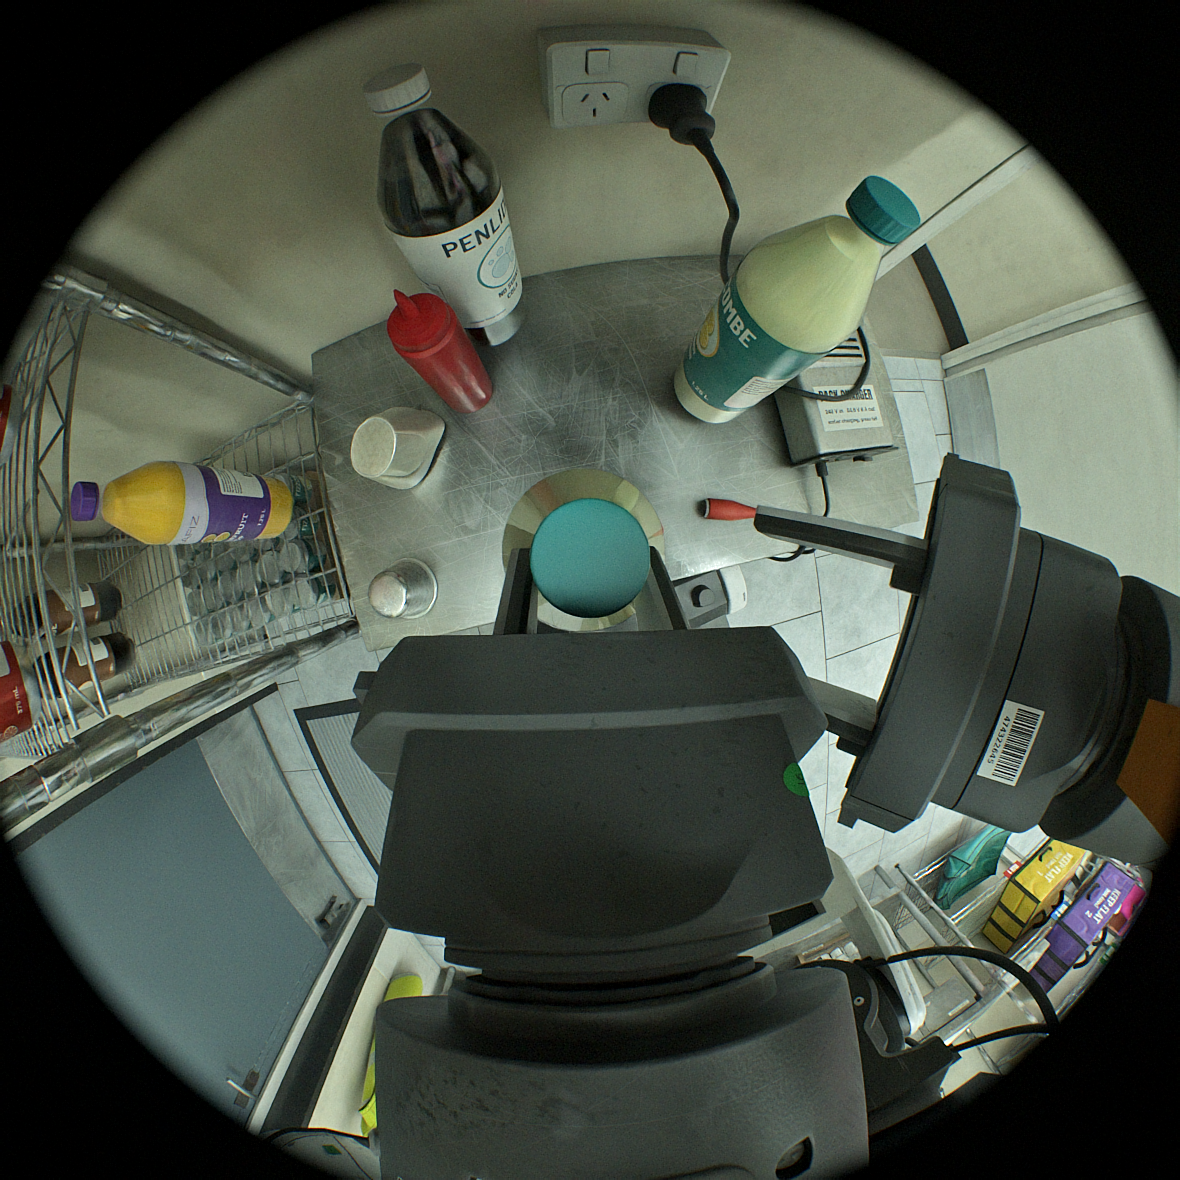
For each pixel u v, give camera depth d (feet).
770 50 0.263
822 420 1.163
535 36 0.261
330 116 0.320
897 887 3.669
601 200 0.897
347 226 0.708
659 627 0.372
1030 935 2.287
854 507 1.435
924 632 0.275
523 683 0.266
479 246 0.710
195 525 0.933
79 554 1.338
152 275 0.424
